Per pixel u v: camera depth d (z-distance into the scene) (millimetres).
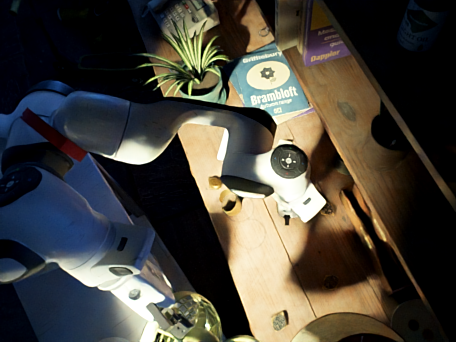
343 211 1159
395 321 1024
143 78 2430
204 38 1462
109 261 550
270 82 1330
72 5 2808
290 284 1096
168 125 760
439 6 483
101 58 2481
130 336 1158
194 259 2020
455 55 562
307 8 764
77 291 1224
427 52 560
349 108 841
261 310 1077
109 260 551
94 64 2468
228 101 1346
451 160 503
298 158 776
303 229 1151
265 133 843
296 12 828
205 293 1951
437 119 527
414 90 547
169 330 627
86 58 2493
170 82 1401
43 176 511
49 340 1177
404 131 540
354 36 592
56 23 2757
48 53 2657
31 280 1253
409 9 516
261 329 1059
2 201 485
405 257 713
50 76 2578
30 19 2799
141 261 548
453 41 571
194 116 810
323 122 844
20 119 739
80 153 735
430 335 1006
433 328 1013
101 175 1372
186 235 2073
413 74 557
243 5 1505
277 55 1374
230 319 1892
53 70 2595
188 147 1294
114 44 2628
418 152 526
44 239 511
